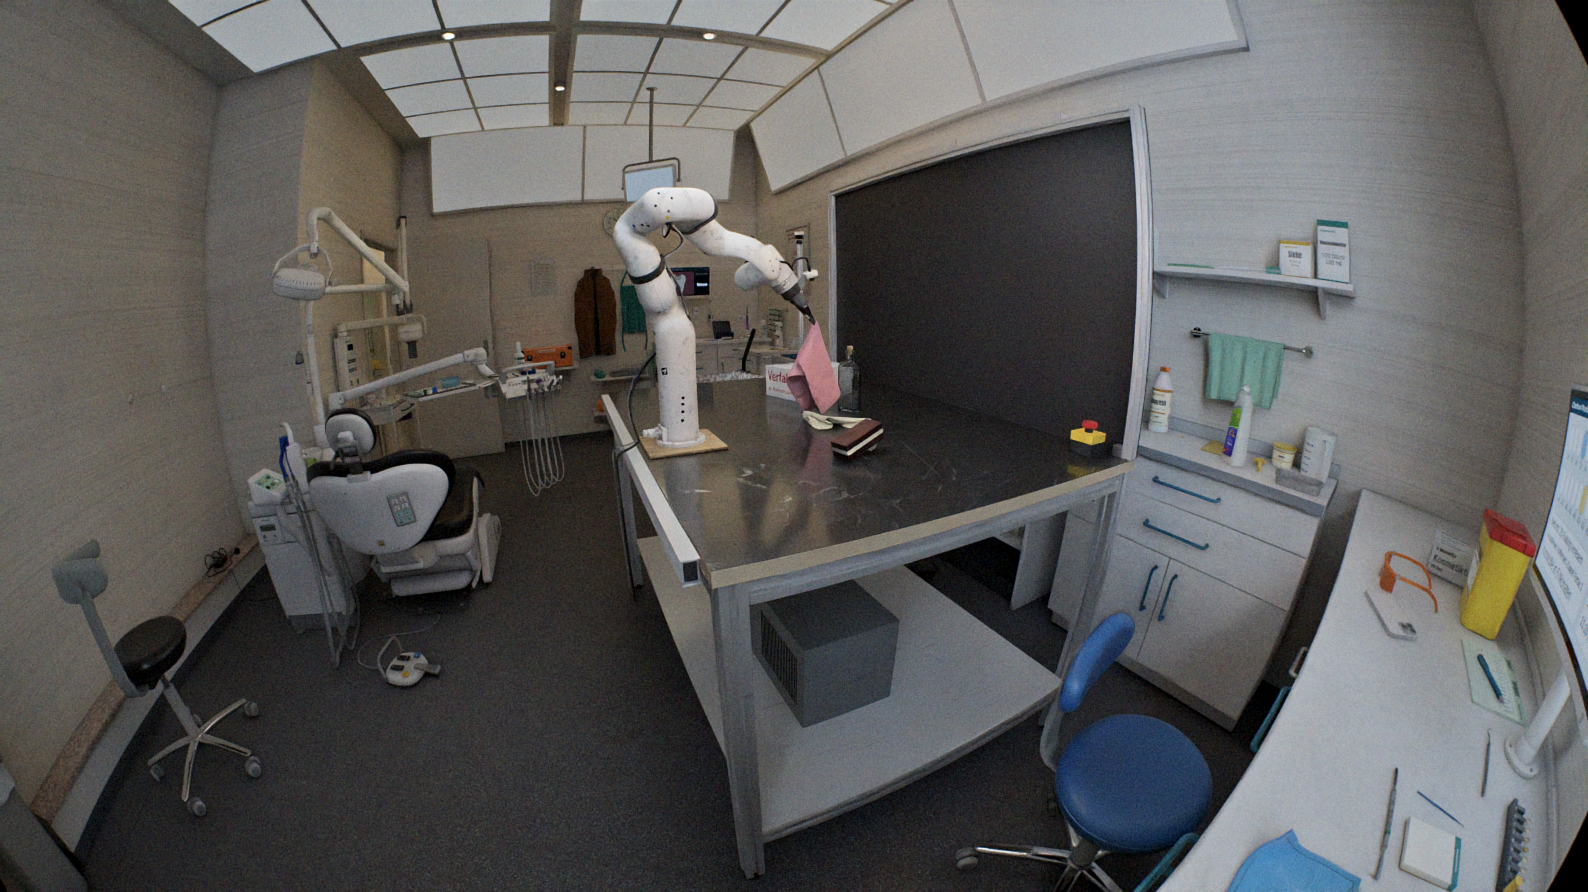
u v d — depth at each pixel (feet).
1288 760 0.901
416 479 4.716
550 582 7.550
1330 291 2.881
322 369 7.407
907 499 2.975
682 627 5.345
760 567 2.303
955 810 3.608
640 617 6.763
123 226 2.602
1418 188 1.645
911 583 6.140
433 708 4.540
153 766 1.716
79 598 1.187
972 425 4.692
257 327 6.028
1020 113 6.468
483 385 8.372
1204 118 3.853
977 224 4.846
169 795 1.682
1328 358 3.164
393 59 6.346
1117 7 4.032
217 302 5.445
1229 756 3.244
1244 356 3.986
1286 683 3.547
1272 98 2.932
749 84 10.968
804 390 5.147
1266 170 3.351
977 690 4.182
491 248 13.485
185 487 4.680
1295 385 3.598
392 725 4.119
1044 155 3.851
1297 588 2.960
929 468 3.510
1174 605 4.263
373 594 6.595
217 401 5.826
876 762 3.486
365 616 5.984
